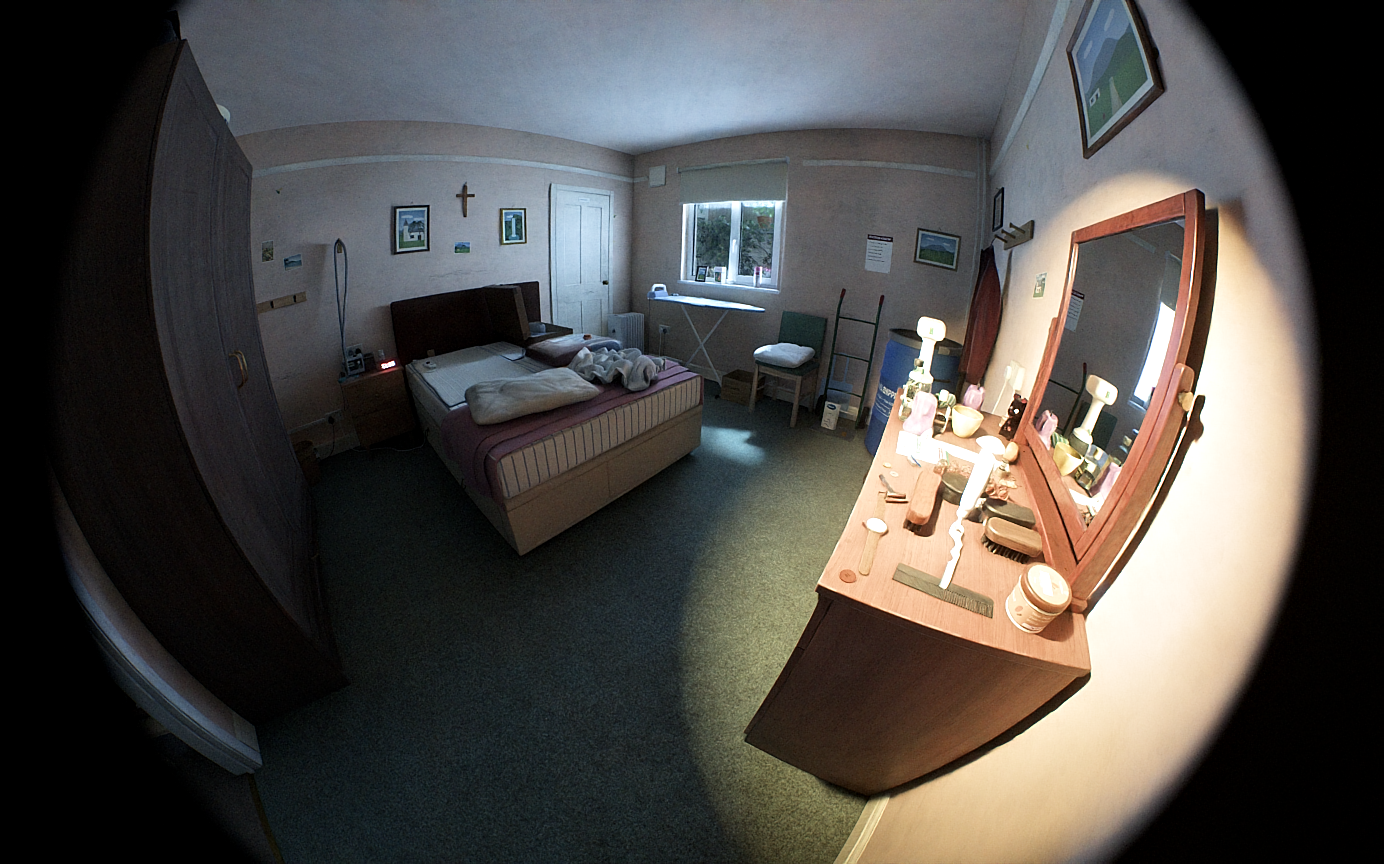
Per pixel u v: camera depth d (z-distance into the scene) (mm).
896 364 2062
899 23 804
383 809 265
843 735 479
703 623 1177
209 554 285
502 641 1003
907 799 342
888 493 574
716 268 3373
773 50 1302
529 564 1388
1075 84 287
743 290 3278
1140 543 183
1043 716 196
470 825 346
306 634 515
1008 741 229
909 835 223
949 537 474
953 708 316
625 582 1355
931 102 1401
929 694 345
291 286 1415
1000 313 1400
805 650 488
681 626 1162
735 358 3547
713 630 1146
